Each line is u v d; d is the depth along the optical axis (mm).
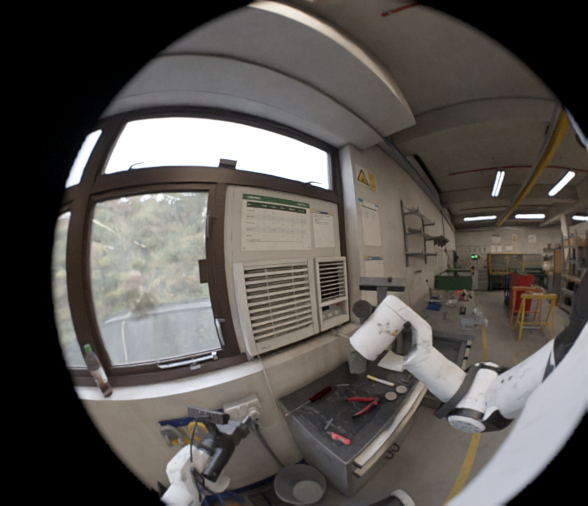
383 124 702
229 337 537
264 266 582
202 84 183
